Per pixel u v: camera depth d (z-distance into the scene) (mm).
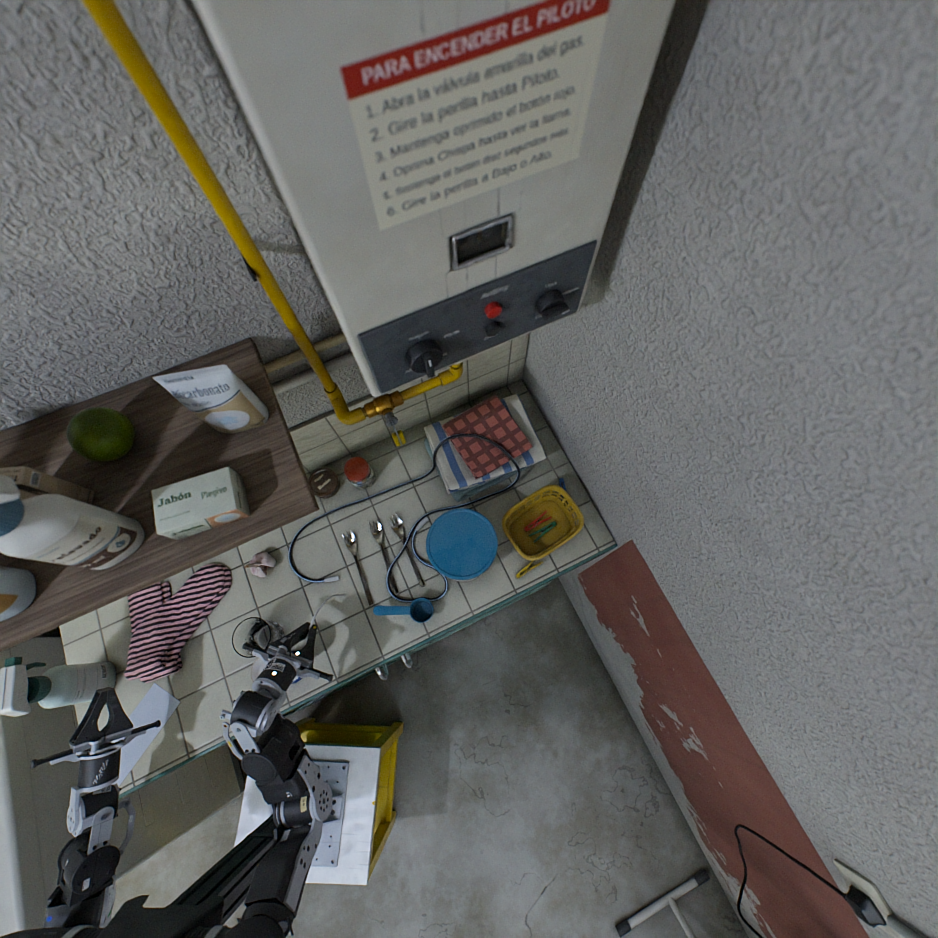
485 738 1827
